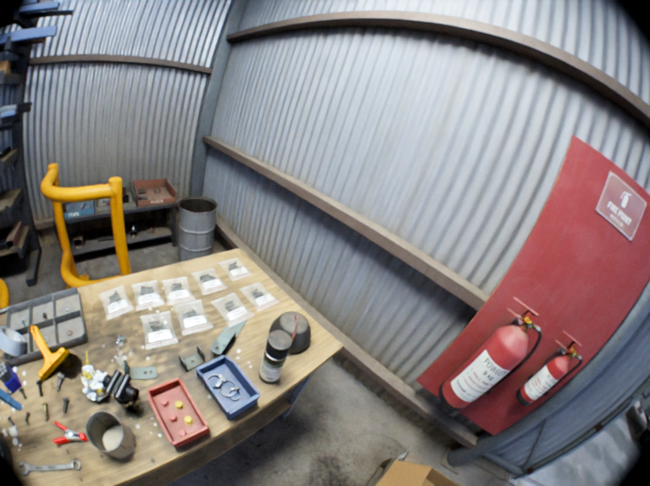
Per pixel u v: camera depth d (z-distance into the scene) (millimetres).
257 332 780
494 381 695
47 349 321
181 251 2029
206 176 2606
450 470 982
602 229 479
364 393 1512
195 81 1957
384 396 1475
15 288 855
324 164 1455
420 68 946
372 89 1141
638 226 345
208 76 2004
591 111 456
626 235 393
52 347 345
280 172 1665
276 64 1566
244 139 1963
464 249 1007
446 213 1042
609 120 403
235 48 1870
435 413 1142
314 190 1499
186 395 469
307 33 1301
